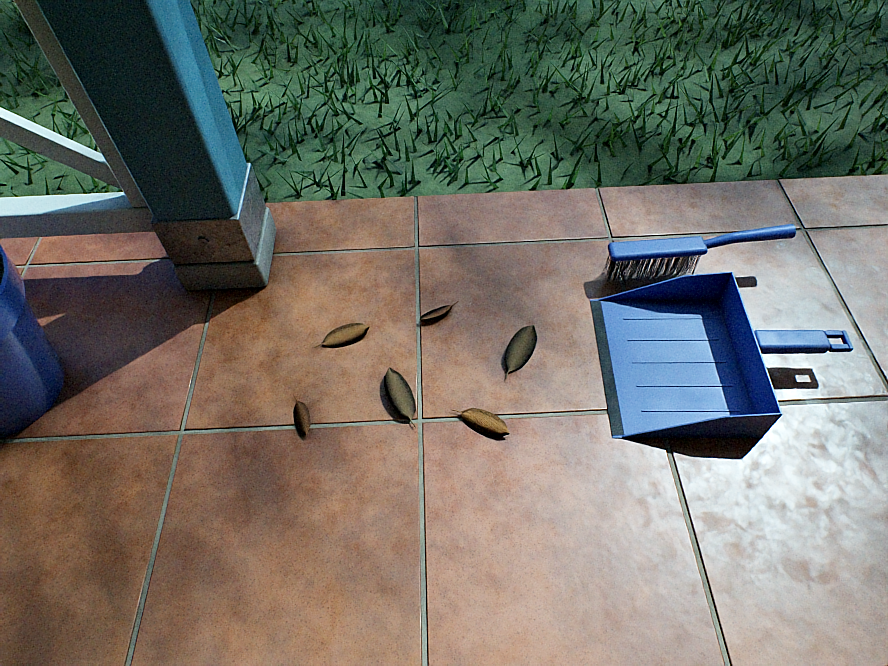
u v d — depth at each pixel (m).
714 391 0.867
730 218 1.071
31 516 0.786
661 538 0.752
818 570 0.726
